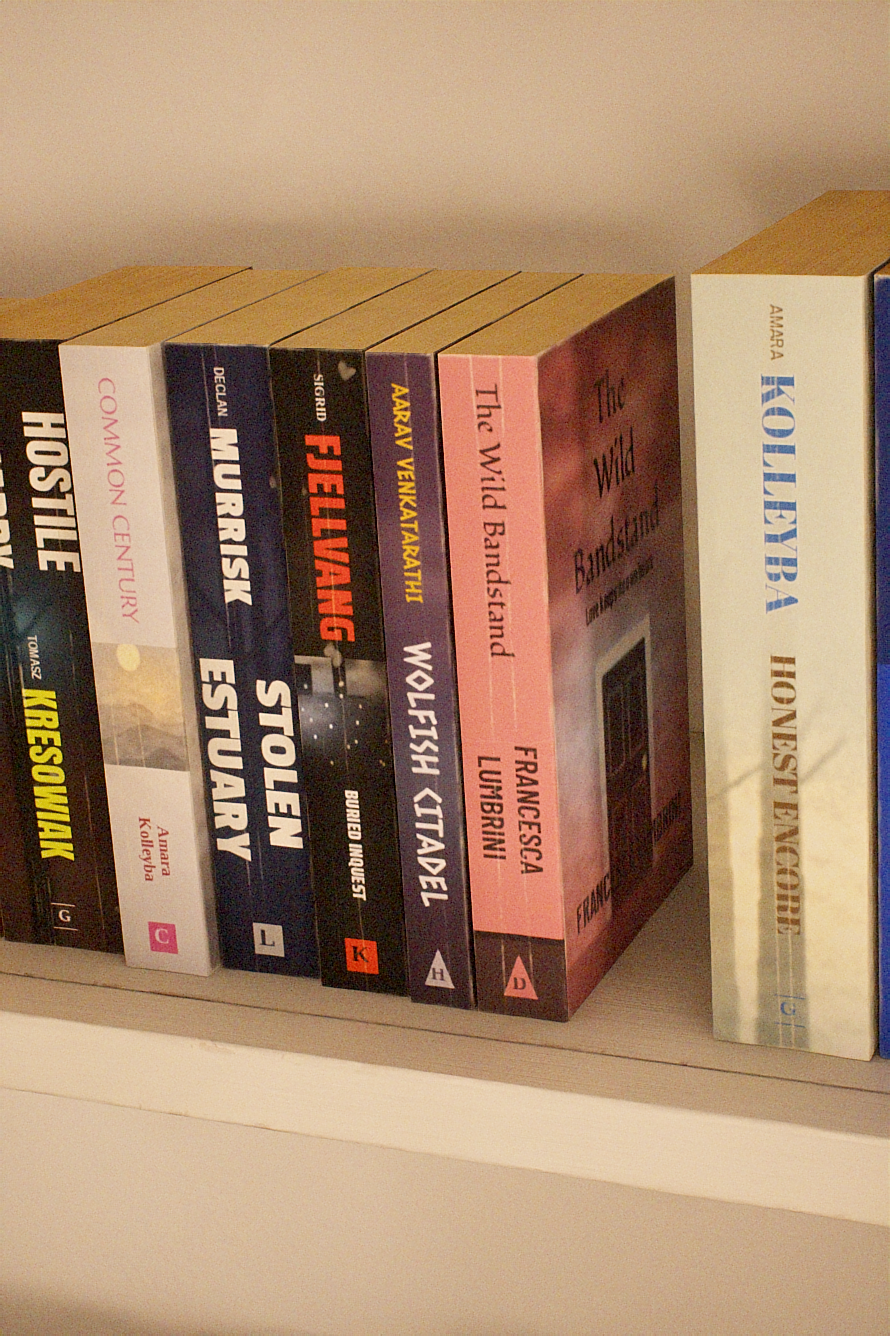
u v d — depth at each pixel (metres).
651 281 0.701
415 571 0.646
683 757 0.749
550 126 0.828
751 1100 0.625
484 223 0.847
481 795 0.659
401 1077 0.651
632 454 0.687
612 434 0.671
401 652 0.655
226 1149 1.014
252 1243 1.024
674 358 0.715
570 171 0.830
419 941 0.681
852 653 0.608
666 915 0.732
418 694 0.657
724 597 0.617
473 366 0.622
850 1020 0.639
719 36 0.797
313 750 0.678
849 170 0.794
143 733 0.694
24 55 0.895
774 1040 0.650
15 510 0.695
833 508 0.599
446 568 0.643
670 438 0.716
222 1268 1.034
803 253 0.612
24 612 0.705
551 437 0.630
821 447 0.595
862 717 0.612
